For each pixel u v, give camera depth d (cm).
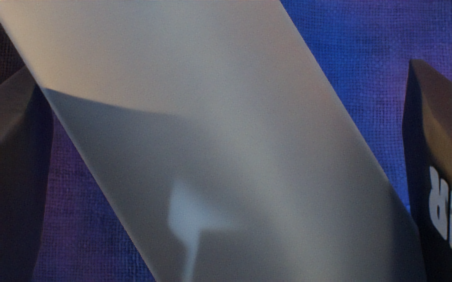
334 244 11.4
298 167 11.5
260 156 11.4
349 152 11.8
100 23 11.4
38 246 12.1
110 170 11.6
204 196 11.4
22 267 11.5
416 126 12.0
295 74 11.7
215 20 11.5
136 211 11.6
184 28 11.5
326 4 19.4
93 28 11.4
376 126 19.0
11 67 19.5
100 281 18.8
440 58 19.2
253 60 11.6
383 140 19.0
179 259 11.5
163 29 11.4
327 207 11.5
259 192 11.4
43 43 11.6
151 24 11.4
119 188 11.6
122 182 11.6
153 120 11.4
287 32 11.9
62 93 11.6
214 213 11.4
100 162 11.6
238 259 11.4
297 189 11.4
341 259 11.4
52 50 11.6
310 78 11.8
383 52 19.2
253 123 11.5
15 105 11.3
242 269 11.4
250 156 11.4
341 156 11.7
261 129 11.5
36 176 11.9
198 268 11.5
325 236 11.4
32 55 11.7
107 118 11.5
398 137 18.9
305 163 11.5
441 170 10.9
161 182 11.5
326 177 11.6
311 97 11.7
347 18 19.4
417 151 11.9
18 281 11.4
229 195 11.4
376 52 19.2
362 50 19.2
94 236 18.9
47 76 11.7
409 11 19.3
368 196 11.7
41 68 11.7
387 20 19.3
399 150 18.9
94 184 19.1
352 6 19.4
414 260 11.7
